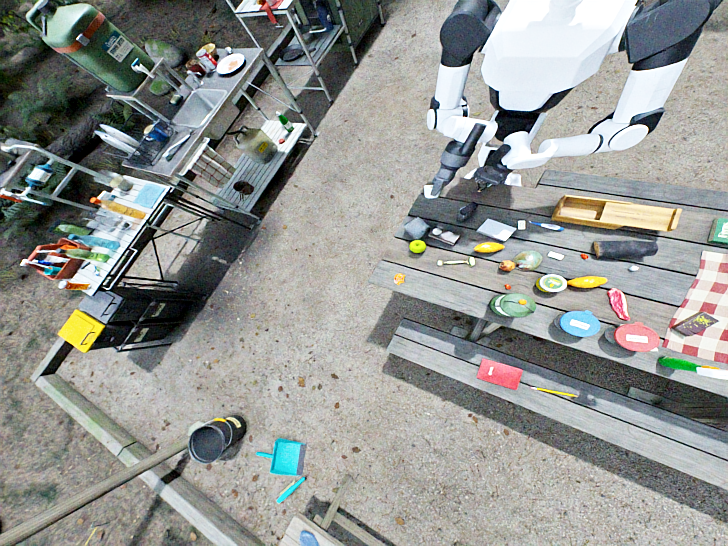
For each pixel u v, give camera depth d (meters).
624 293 0.870
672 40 0.505
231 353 2.017
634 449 0.968
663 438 0.956
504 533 1.315
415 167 2.054
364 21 2.365
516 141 0.737
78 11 1.178
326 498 1.568
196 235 2.475
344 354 1.784
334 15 2.149
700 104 1.638
